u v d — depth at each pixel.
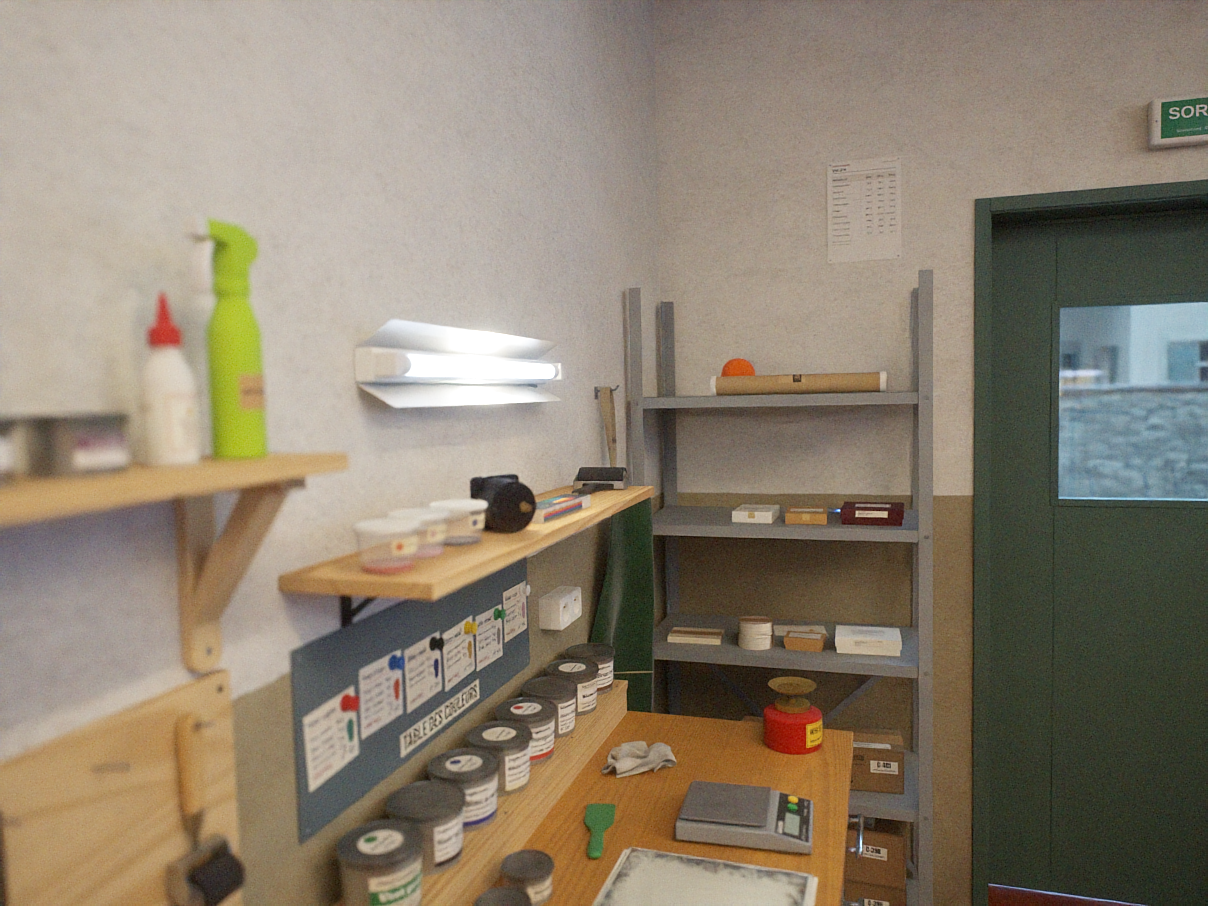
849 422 2.627
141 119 0.830
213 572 0.857
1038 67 2.408
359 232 1.177
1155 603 2.577
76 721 0.761
